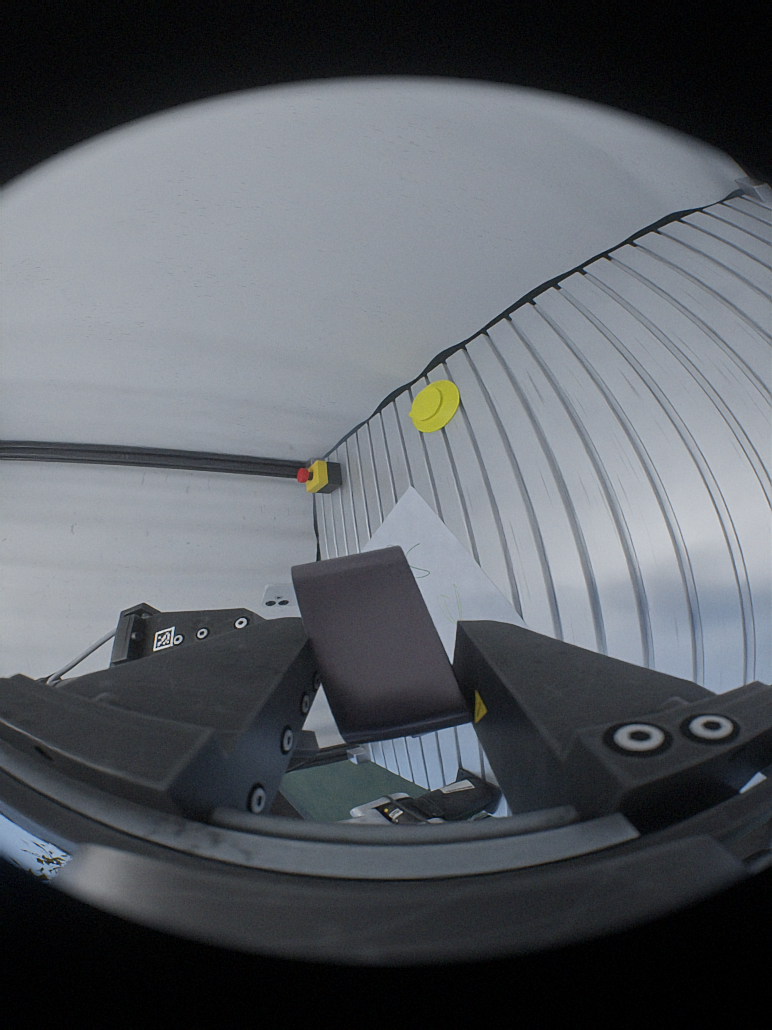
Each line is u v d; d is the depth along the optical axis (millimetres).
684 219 126
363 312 390
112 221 123
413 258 290
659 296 213
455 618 448
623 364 270
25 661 388
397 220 224
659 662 230
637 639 253
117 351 363
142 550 629
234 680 51
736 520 195
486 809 319
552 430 347
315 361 489
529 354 366
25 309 194
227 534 737
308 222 214
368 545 639
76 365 353
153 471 693
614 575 284
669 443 243
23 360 287
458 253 283
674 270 184
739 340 164
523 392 379
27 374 316
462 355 464
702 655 206
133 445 638
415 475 543
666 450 246
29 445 489
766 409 164
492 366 417
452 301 372
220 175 109
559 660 64
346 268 298
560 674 56
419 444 540
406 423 572
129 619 143
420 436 542
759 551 177
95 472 611
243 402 568
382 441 630
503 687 54
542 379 354
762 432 171
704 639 202
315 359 482
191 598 649
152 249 194
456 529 463
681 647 217
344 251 269
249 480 816
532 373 365
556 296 319
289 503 849
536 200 171
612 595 283
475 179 147
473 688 73
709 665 191
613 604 280
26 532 484
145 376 432
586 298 286
